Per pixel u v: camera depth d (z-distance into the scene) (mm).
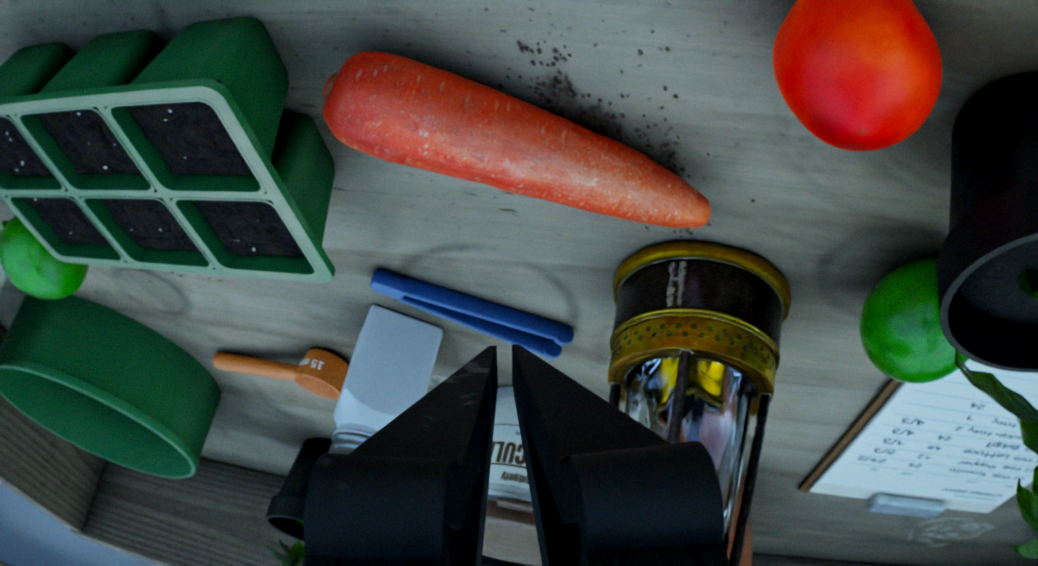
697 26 293
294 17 330
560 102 340
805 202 356
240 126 305
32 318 611
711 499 115
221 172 343
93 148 344
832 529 683
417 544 114
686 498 115
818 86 243
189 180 351
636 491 115
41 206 402
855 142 251
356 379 486
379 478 117
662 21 295
